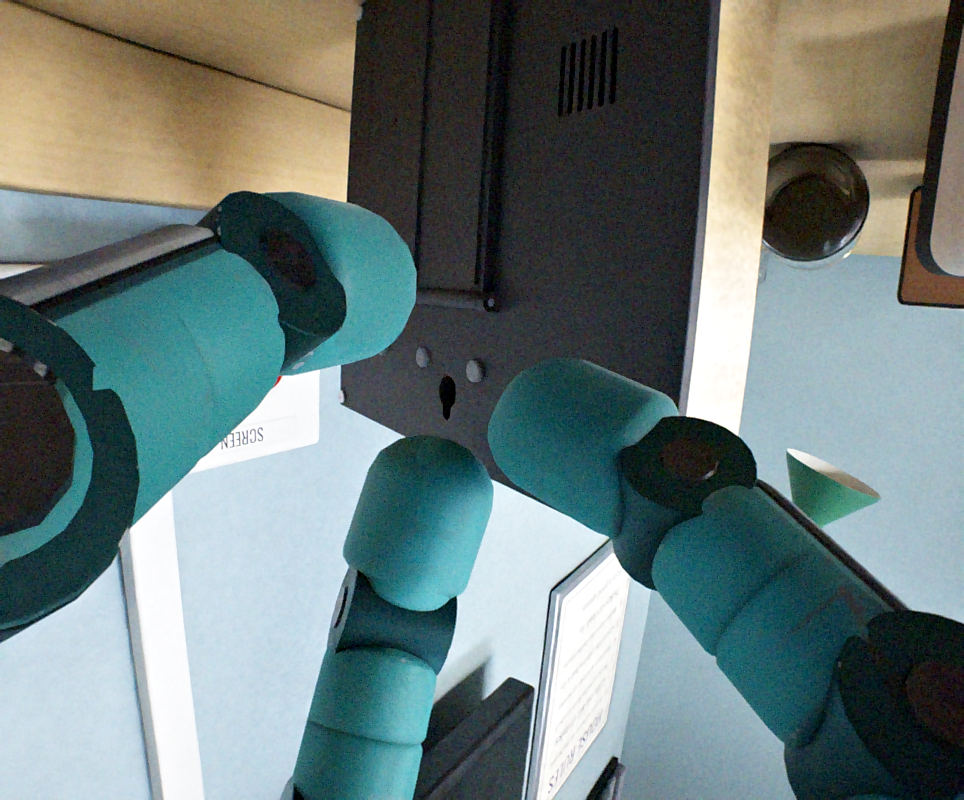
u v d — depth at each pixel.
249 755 0.378
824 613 0.052
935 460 0.936
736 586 0.058
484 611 0.633
